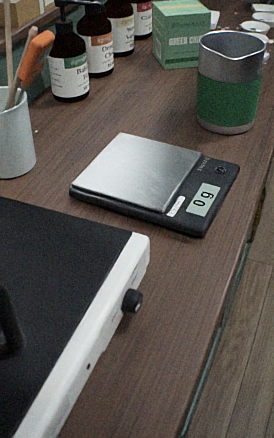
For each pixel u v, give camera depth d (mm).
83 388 458
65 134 810
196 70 996
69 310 459
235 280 1516
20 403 385
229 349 1515
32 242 530
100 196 647
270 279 1734
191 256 591
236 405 1366
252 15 1211
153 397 450
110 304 474
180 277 565
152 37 1147
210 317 520
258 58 717
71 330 441
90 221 555
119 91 926
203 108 790
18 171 711
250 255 1828
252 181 703
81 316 454
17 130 670
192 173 682
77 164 742
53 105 889
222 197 644
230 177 675
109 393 453
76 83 866
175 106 876
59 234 539
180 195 645
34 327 444
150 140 736
